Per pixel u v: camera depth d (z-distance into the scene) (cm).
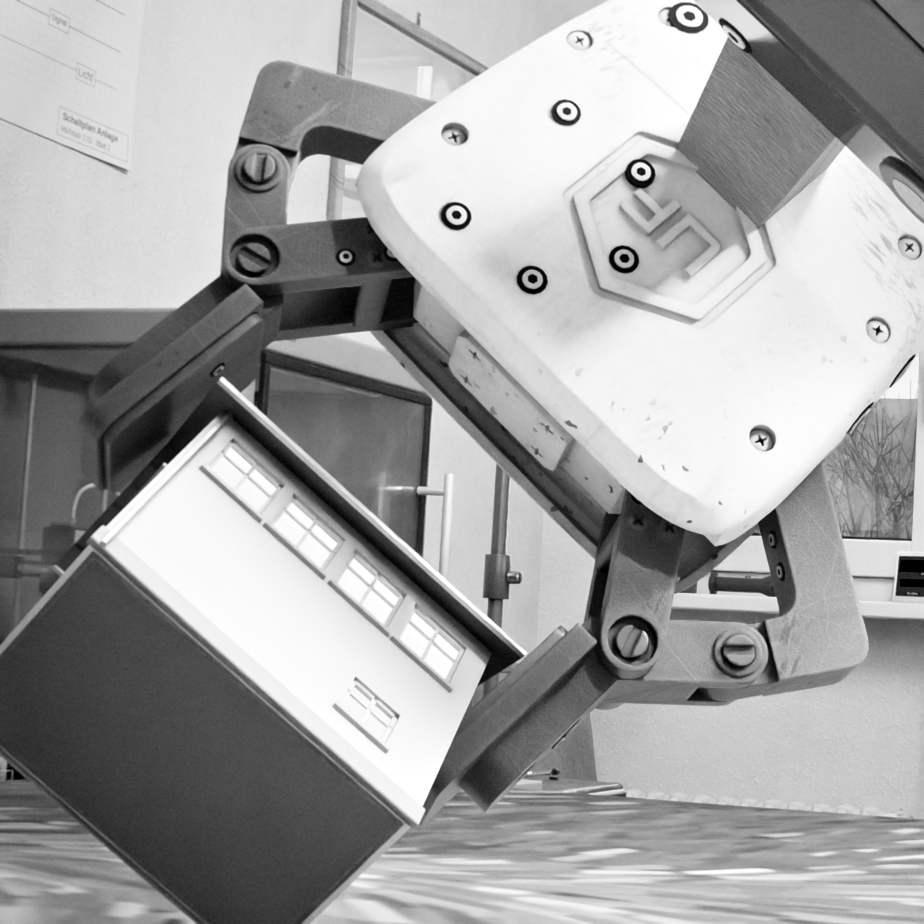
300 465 38.3
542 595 410.1
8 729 33.3
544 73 41.7
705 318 40.5
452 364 42.3
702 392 39.8
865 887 69.2
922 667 386.0
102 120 272.2
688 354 40.0
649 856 75.7
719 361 40.2
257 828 33.5
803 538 41.6
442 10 366.3
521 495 401.9
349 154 43.3
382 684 35.6
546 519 411.6
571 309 39.7
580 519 43.2
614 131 41.5
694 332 40.2
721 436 39.6
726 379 40.1
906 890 68.9
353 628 36.2
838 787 388.2
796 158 39.7
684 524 39.2
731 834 85.9
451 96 41.2
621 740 402.0
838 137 38.1
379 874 65.6
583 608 407.3
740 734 395.0
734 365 40.2
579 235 40.5
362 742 33.8
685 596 385.4
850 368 41.1
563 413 39.2
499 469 293.7
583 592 407.6
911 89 35.6
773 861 76.1
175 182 289.3
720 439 39.6
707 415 39.7
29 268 258.8
